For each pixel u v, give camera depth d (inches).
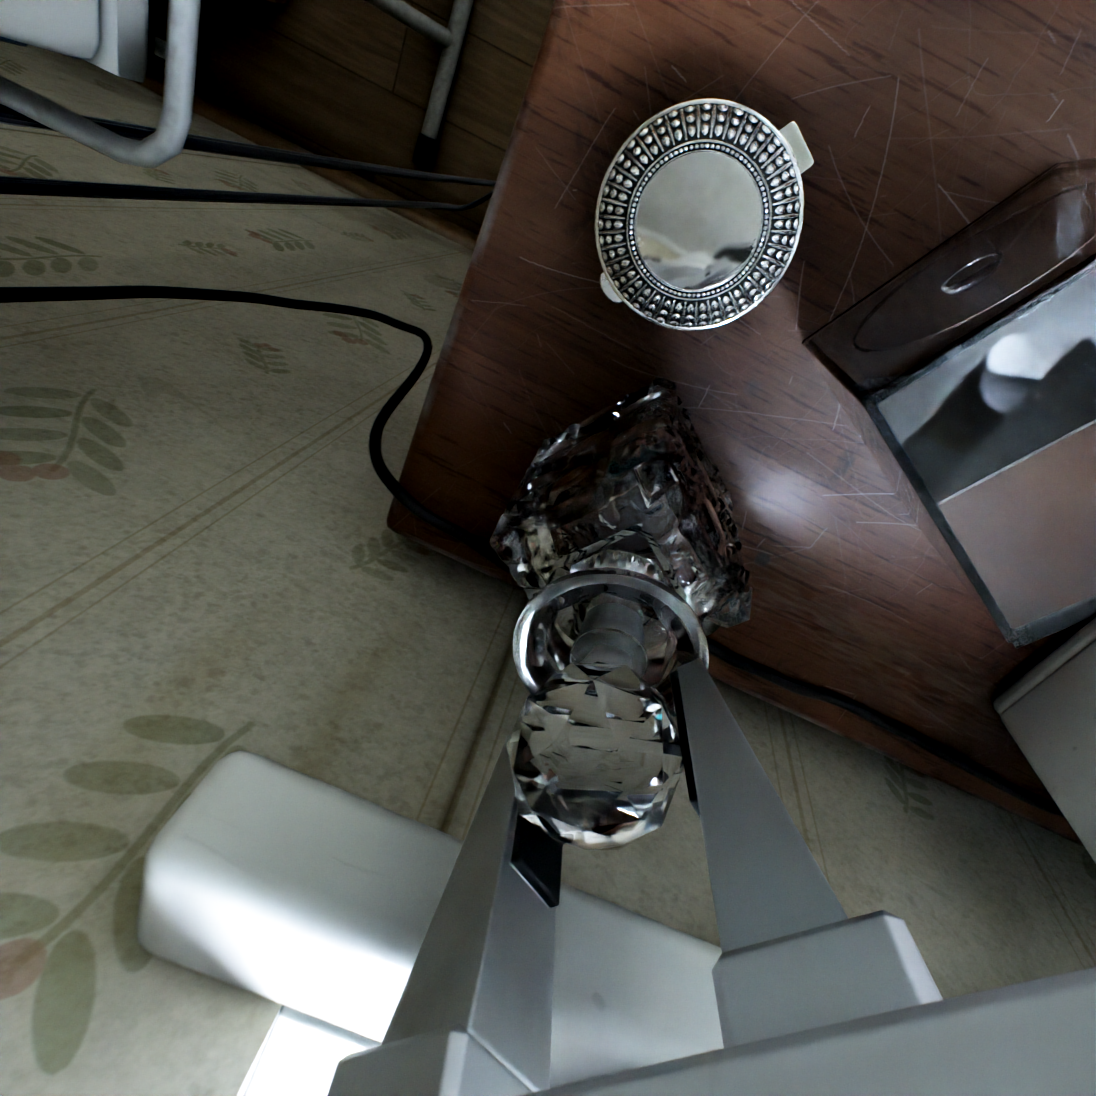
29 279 13.12
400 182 38.07
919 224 7.12
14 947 4.90
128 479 9.56
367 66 35.48
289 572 9.40
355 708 7.96
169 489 9.76
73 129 8.11
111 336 12.66
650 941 5.41
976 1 6.18
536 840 4.32
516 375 8.67
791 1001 2.37
